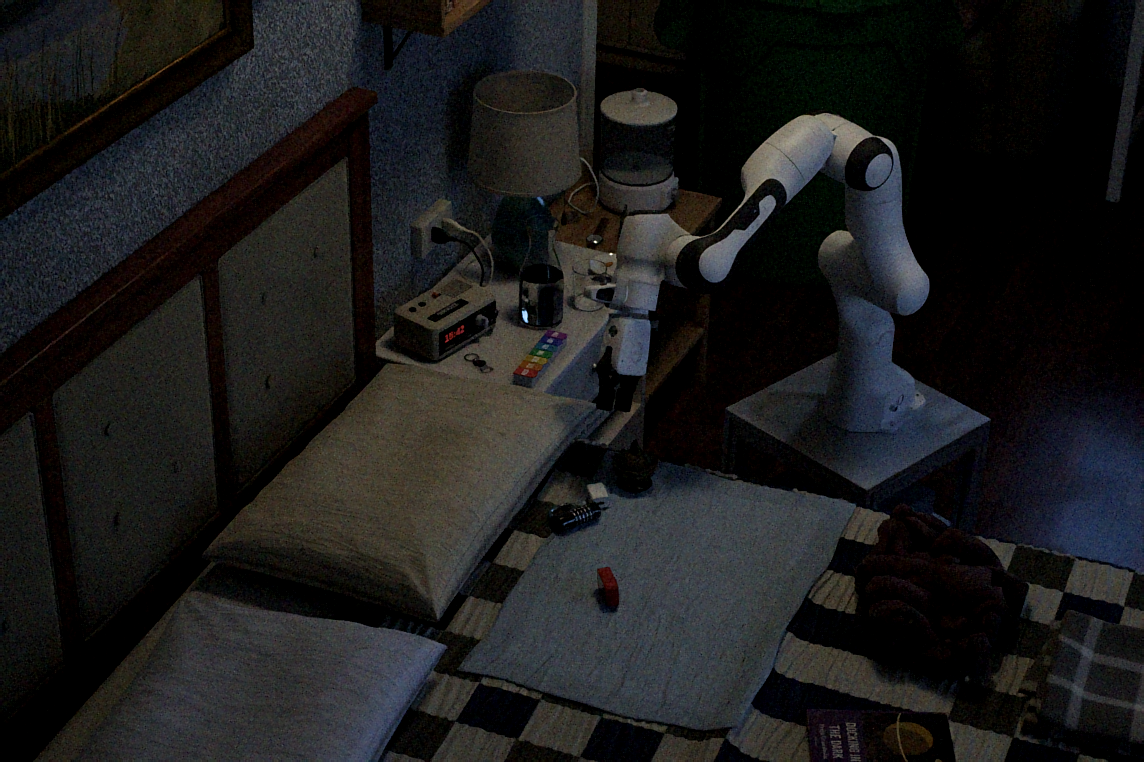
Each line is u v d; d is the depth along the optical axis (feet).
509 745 11.399
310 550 12.267
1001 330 18.738
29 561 11.341
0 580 11.130
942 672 11.849
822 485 14.537
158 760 10.601
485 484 12.642
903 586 12.109
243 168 12.667
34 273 11.013
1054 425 17.506
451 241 15.555
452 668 11.918
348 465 12.855
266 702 11.086
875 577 12.130
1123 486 16.804
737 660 11.998
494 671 11.884
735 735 11.427
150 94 11.450
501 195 16.170
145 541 12.371
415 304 14.596
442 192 15.232
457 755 11.333
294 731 10.825
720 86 18.592
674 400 17.701
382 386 13.581
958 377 18.085
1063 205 20.714
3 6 10.171
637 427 16.272
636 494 13.316
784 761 11.340
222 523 13.187
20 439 11.010
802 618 12.298
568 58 16.706
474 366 14.450
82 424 11.507
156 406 12.120
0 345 10.886
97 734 10.854
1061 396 17.872
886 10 17.866
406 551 12.161
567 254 15.767
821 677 11.908
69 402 11.349
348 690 11.123
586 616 12.309
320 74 13.229
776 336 18.574
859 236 14.053
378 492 12.577
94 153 11.023
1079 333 18.725
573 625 12.239
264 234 12.801
